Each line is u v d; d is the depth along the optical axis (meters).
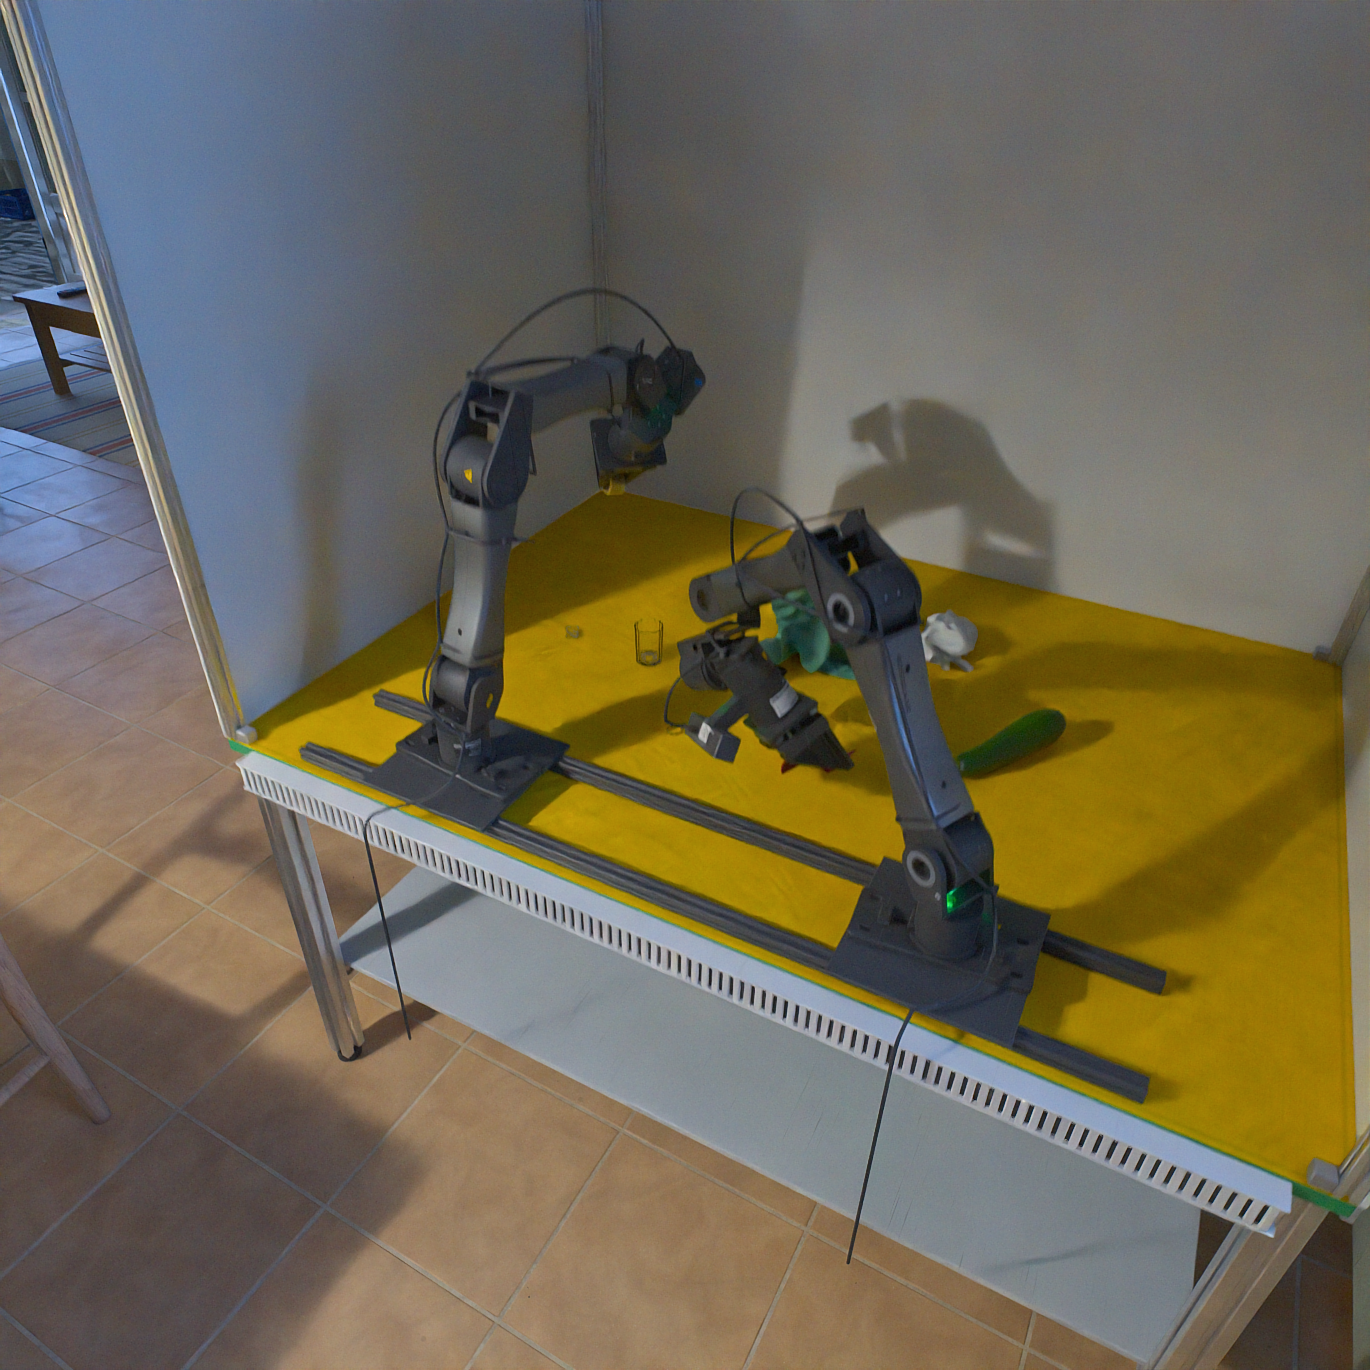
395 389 1.463
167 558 3.299
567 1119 1.676
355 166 1.288
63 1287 1.446
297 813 1.453
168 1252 1.488
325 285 1.298
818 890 1.147
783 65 1.524
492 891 1.191
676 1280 1.468
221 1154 1.615
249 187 1.162
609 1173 1.600
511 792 1.224
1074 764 1.347
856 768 1.331
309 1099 1.698
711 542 1.878
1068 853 1.205
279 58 1.150
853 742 1.378
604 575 1.764
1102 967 1.052
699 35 1.559
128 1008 1.843
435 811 1.208
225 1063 1.752
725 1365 1.378
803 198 1.608
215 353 1.183
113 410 4.431
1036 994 1.032
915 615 0.966
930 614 1.671
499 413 1.088
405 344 1.456
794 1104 1.450
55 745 2.477
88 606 3.034
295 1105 1.688
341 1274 1.467
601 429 1.389
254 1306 1.429
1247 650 1.595
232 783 2.370
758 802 1.271
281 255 1.226
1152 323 1.465
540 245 1.670
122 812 2.280
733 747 1.144
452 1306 1.434
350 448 1.416
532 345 1.726
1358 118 1.247
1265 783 1.321
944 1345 1.404
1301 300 1.367
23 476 3.828
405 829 1.223
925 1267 1.490
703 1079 1.481
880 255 1.596
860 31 1.454
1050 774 1.328
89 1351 1.379
